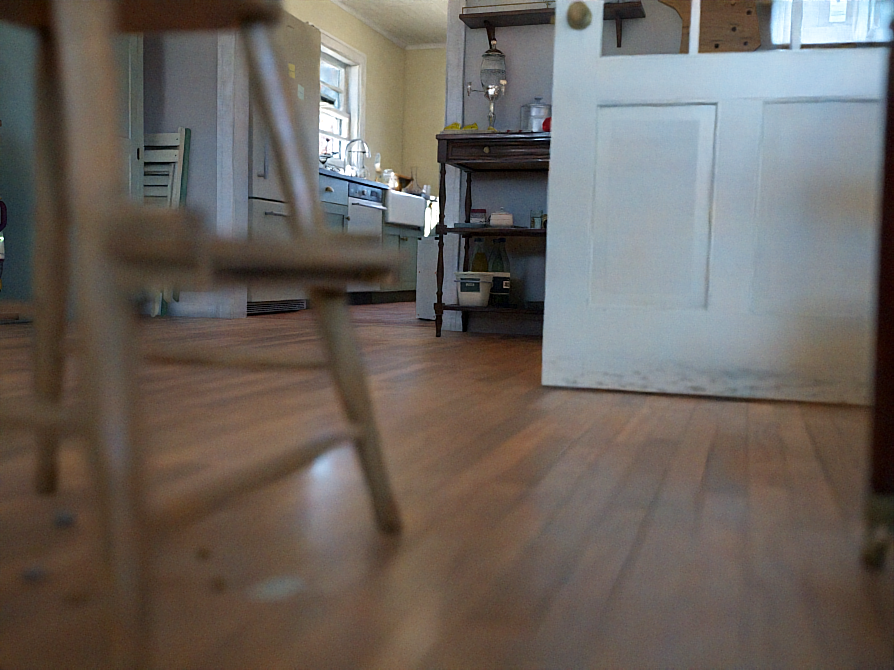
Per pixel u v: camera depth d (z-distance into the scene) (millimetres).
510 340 3681
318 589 808
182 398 1893
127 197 600
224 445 1424
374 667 655
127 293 580
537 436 1578
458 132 3658
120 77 4213
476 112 4066
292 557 893
